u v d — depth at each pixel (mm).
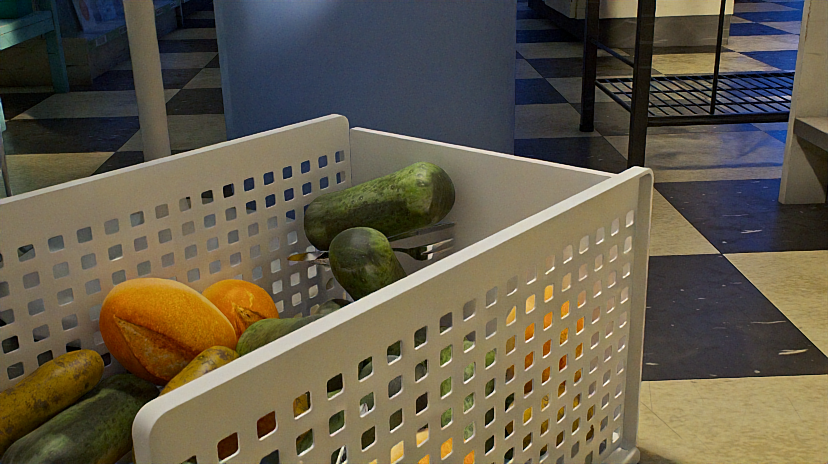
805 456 713
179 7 3398
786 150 1278
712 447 727
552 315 582
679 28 2681
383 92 1182
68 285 632
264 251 769
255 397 385
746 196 1332
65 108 2040
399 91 1186
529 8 3759
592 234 600
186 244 704
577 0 2637
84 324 648
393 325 451
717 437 740
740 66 2351
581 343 666
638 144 1389
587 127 1722
